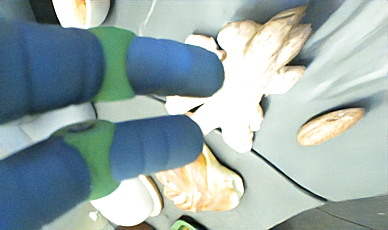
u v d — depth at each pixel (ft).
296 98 0.324
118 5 0.438
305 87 0.306
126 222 1.411
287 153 0.426
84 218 2.966
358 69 0.272
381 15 0.248
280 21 0.226
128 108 0.882
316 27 0.266
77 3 0.442
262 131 0.457
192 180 0.743
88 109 1.054
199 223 1.219
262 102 0.390
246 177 0.648
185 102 0.519
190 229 1.275
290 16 0.224
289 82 0.283
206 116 0.491
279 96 0.344
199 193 0.763
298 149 0.390
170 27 0.406
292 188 0.482
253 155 0.553
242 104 0.363
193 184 0.752
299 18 0.253
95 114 1.123
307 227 2.747
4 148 1.149
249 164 0.594
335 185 0.384
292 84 0.286
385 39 0.254
